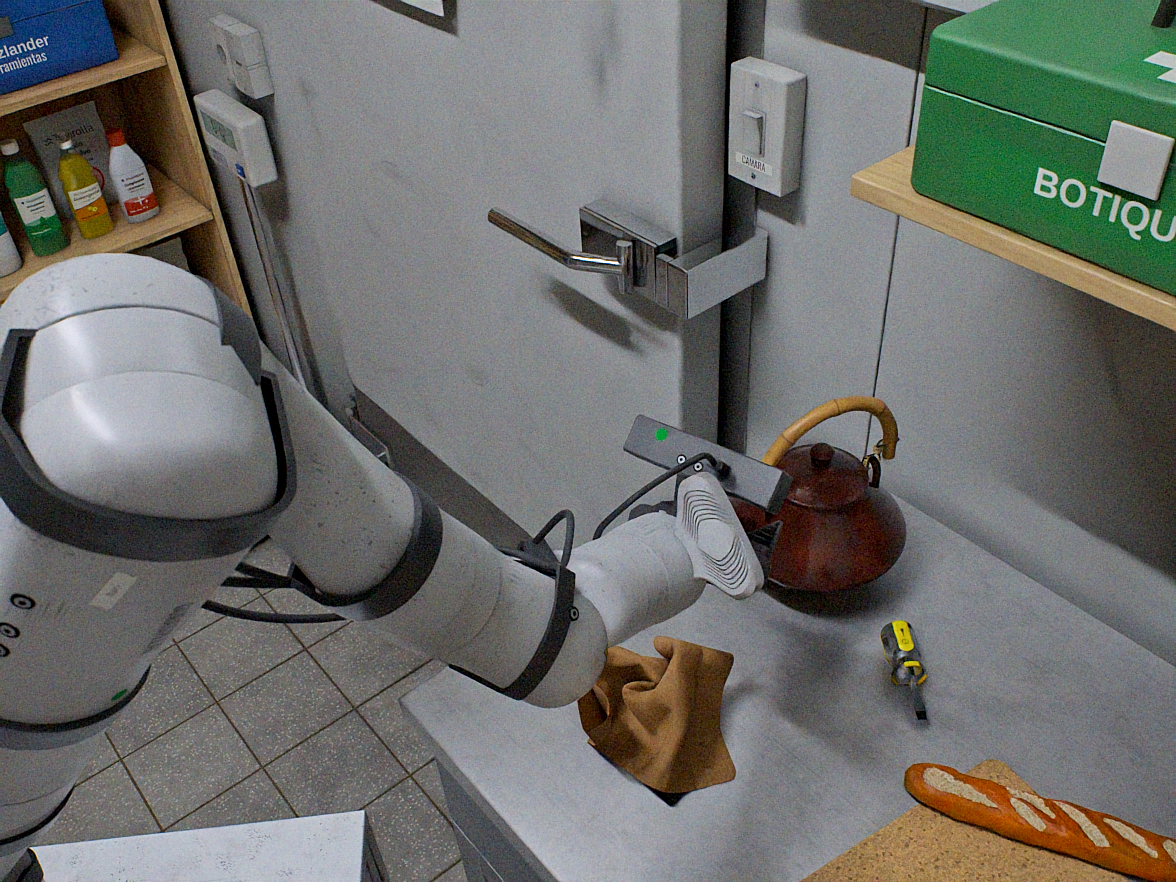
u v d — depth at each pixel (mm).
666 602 728
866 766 913
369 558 489
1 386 334
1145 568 975
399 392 2012
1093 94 591
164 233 2471
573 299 1375
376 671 2160
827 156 1050
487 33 1254
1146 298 617
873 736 935
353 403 2266
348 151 1704
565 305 1398
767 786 904
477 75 1312
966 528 1133
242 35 1961
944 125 676
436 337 1765
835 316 1143
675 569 734
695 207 1141
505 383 1641
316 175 1851
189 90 2435
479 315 1605
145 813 1938
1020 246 667
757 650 1015
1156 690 953
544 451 1643
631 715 957
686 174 1108
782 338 1226
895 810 879
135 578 362
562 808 899
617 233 1174
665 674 904
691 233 1157
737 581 730
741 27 1054
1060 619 1021
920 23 901
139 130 2694
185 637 2256
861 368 1148
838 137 1028
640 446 802
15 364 351
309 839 942
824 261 1118
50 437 330
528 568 594
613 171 1186
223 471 345
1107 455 952
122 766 2018
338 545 484
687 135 1081
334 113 1680
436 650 549
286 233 2359
